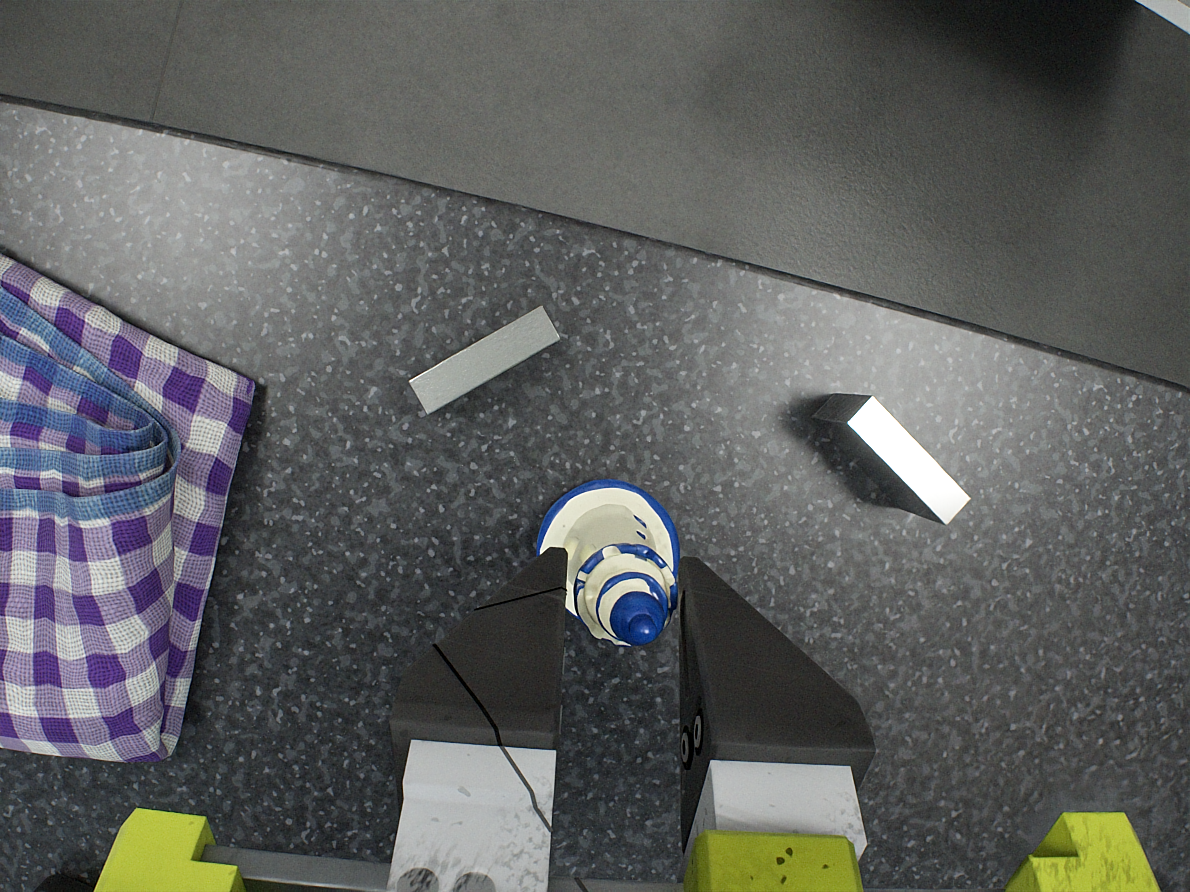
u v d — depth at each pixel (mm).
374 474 230
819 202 1081
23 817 231
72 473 201
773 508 238
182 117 1022
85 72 1009
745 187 1074
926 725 246
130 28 1009
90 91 1012
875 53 1070
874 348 236
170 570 208
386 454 230
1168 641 249
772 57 1063
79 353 208
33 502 206
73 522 194
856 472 239
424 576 233
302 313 226
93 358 208
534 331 210
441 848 130
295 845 237
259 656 232
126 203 220
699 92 1061
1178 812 255
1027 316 1111
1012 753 249
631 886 132
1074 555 245
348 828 238
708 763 144
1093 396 241
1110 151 1100
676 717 241
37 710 206
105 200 220
